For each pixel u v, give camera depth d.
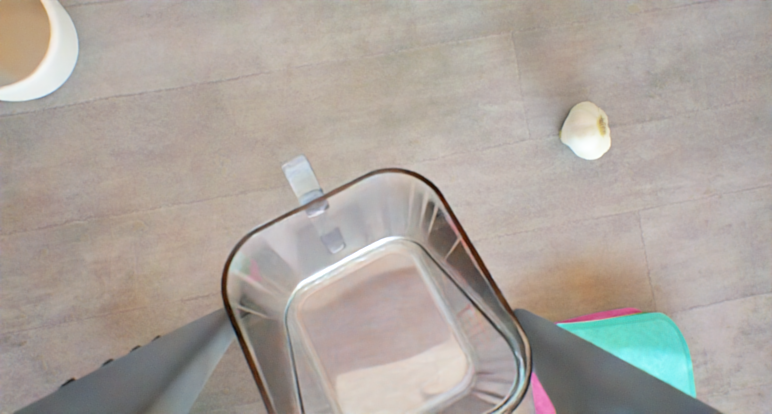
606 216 0.486
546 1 0.481
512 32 0.478
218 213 0.455
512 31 0.478
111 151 0.448
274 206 0.460
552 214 0.482
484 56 0.476
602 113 0.460
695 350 0.494
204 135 0.454
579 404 0.114
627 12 0.488
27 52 0.432
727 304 0.496
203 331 0.144
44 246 0.443
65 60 0.405
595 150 0.451
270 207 0.459
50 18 0.388
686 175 0.493
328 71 0.464
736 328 0.497
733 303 0.497
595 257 0.485
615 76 0.487
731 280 0.497
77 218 0.445
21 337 0.442
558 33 0.482
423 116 0.471
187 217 0.453
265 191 0.459
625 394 0.106
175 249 0.452
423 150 0.471
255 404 0.458
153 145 0.451
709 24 0.495
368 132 0.467
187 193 0.453
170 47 0.452
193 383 0.130
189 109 0.453
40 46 0.433
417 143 0.471
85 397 0.102
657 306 0.491
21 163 0.441
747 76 0.498
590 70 0.485
